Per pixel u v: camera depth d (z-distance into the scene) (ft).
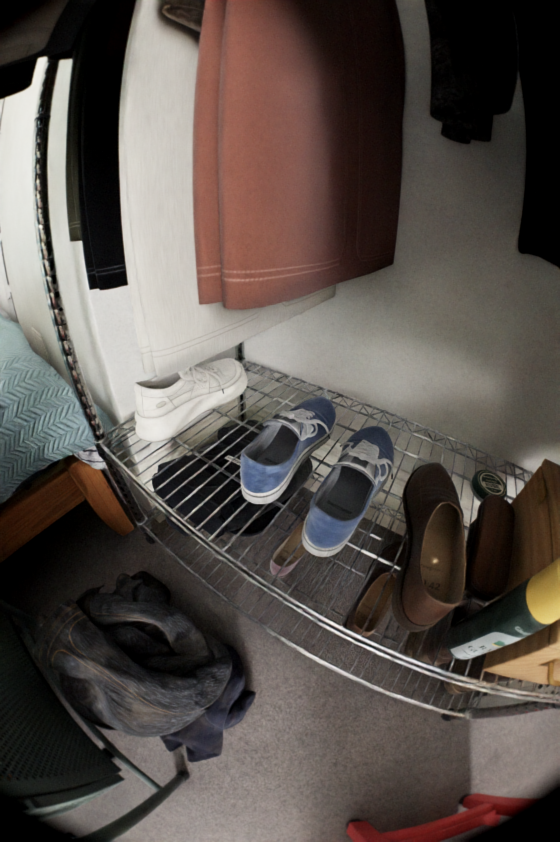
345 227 0.791
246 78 0.255
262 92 0.288
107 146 0.540
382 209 0.944
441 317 1.430
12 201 1.832
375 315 1.682
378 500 2.324
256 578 0.936
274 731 1.019
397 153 0.886
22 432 1.216
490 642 0.465
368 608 1.465
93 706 0.645
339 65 0.404
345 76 0.447
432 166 0.994
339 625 0.777
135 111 0.361
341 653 1.506
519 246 0.893
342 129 0.567
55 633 0.774
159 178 0.521
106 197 0.651
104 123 0.475
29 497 1.375
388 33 0.360
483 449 1.604
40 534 2.054
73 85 0.344
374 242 0.995
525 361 1.204
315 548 0.958
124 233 0.580
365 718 1.057
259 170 0.393
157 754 0.756
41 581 1.669
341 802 0.467
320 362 2.114
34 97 0.723
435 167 0.988
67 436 1.388
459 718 0.772
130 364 1.700
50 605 1.519
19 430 1.204
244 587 1.959
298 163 0.453
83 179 0.572
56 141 0.831
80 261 1.180
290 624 1.713
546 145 0.347
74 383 1.242
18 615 1.055
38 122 0.453
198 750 0.677
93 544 2.105
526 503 0.915
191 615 1.725
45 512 1.503
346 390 2.094
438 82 0.474
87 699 0.655
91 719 0.594
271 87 0.290
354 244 0.878
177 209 0.612
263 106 0.310
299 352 2.184
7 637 0.779
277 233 0.503
